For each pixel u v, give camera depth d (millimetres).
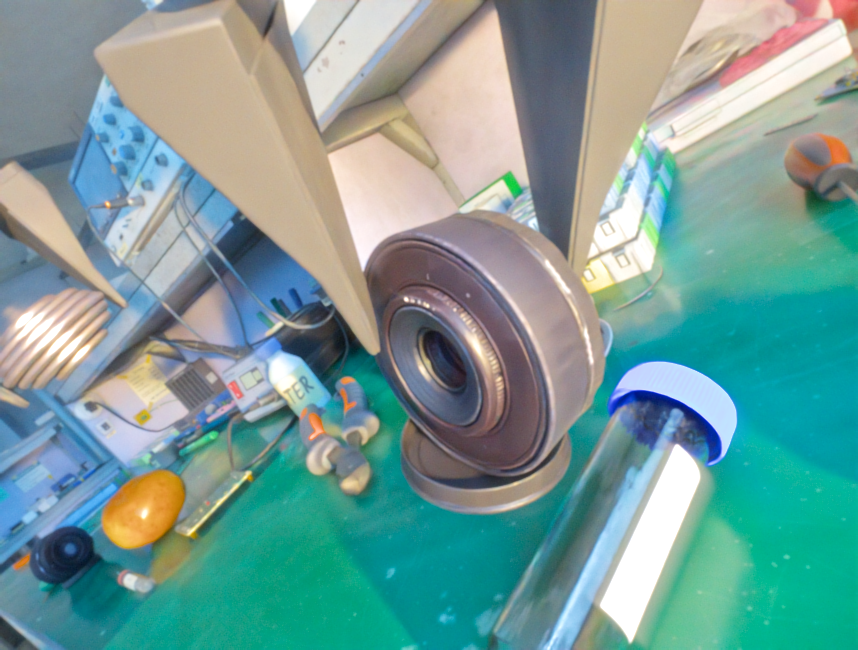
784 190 287
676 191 410
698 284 256
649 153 441
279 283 1221
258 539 336
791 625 107
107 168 803
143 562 504
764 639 108
